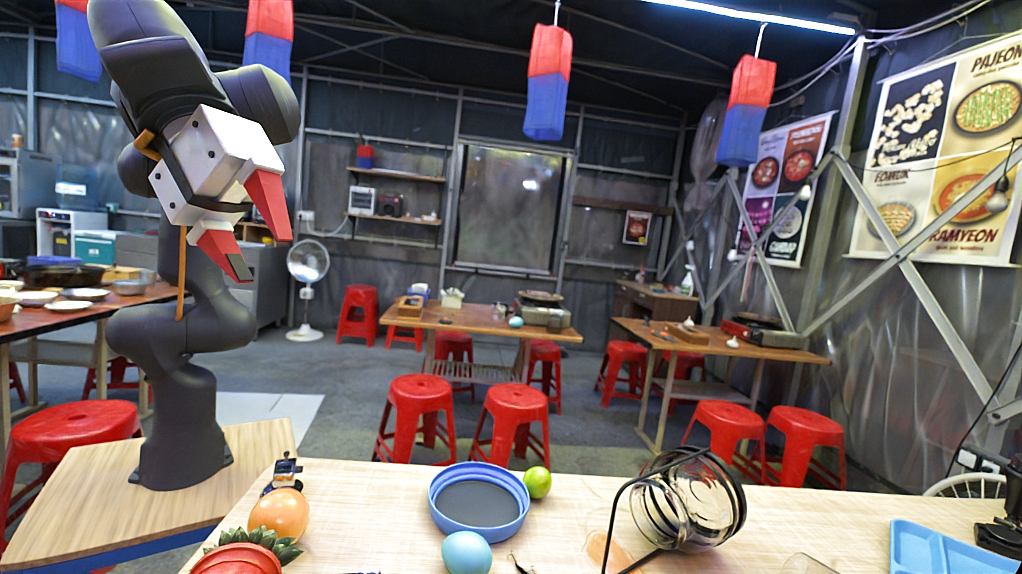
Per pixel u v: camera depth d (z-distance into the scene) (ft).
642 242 13.854
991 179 5.311
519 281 14.140
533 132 7.589
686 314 11.384
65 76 12.237
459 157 13.359
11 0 10.877
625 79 12.335
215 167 1.144
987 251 5.457
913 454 7.474
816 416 6.956
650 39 10.373
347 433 7.448
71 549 2.225
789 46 8.814
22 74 12.130
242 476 2.975
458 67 13.069
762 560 2.188
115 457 3.026
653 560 2.097
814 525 2.536
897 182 6.711
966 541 2.538
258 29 6.344
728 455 6.281
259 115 1.628
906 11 6.972
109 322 2.550
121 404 4.765
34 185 11.503
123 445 3.176
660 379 8.595
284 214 1.199
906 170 6.591
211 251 1.253
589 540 2.185
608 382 9.986
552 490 2.582
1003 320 8.679
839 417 11.114
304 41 12.622
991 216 5.457
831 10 7.625
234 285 11.236
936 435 9.664
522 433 7.172
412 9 11.010
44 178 11.759
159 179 1.241
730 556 2.189
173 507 2.610
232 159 1.150
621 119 13.502
